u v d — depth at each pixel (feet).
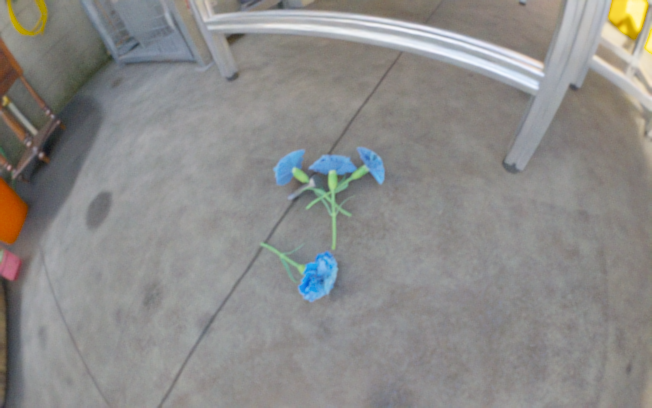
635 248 0.934
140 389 1.109
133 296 1.435
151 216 1.745
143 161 2.105
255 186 1.700
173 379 1.138
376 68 2.163
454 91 1.875
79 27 3.639
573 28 0.589
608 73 1.280
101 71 4.574
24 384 1.052
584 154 1.375
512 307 1.058
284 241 1.469
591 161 1.335
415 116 1.787
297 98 2.099
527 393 0.816
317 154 1.746
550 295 1.025
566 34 0.621
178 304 1.369
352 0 3.272
